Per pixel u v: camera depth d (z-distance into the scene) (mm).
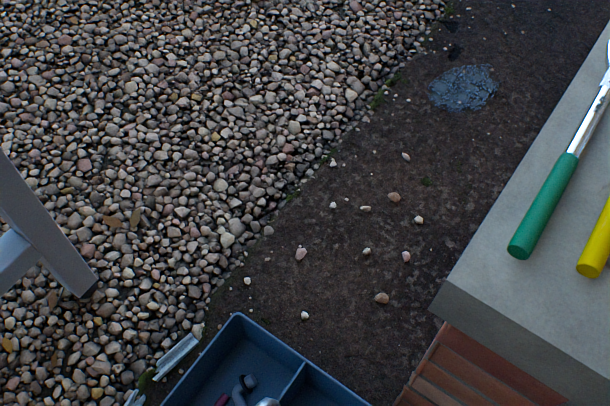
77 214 1073
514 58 1270
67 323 985
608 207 494
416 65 1256
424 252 1044
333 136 1176
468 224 1071
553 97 1220
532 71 1254
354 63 1273
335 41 1293
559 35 1305
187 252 1044
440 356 654
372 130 1173
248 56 1278
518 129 1177
